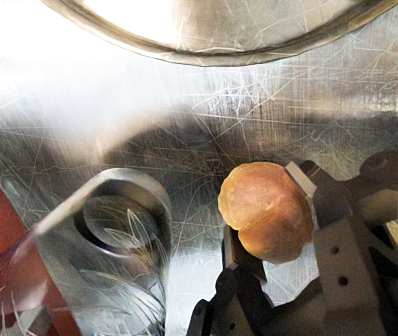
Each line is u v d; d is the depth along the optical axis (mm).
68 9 100
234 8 116
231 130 141
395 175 70
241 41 121
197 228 169
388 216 82
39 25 120
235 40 121
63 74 129
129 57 126
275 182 127
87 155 148
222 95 133
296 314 69
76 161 149
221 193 131
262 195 124
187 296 196
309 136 142
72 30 121
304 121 138
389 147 144
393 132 140
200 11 116
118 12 117
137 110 136
